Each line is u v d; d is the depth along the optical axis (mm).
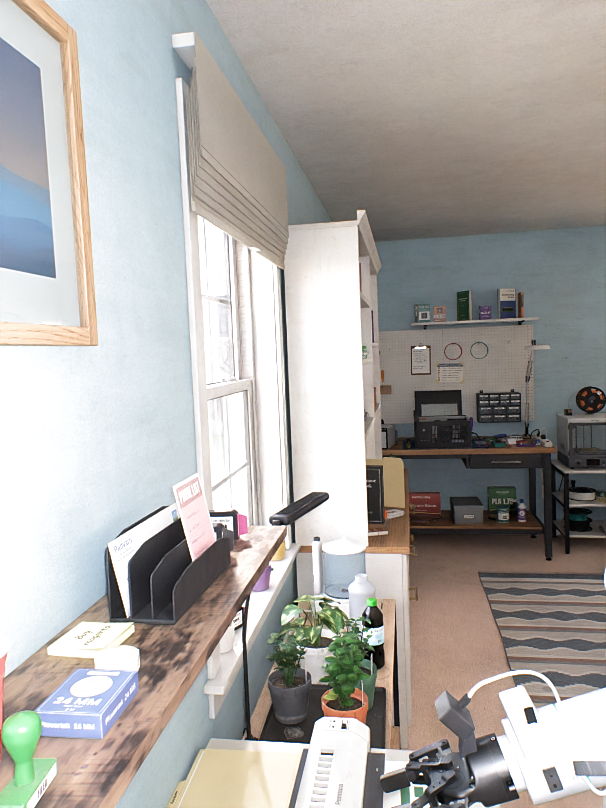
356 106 2339
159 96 1280
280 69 2012
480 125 2600
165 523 1050
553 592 4008
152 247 1219
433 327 5248
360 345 2423
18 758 522
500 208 4194
